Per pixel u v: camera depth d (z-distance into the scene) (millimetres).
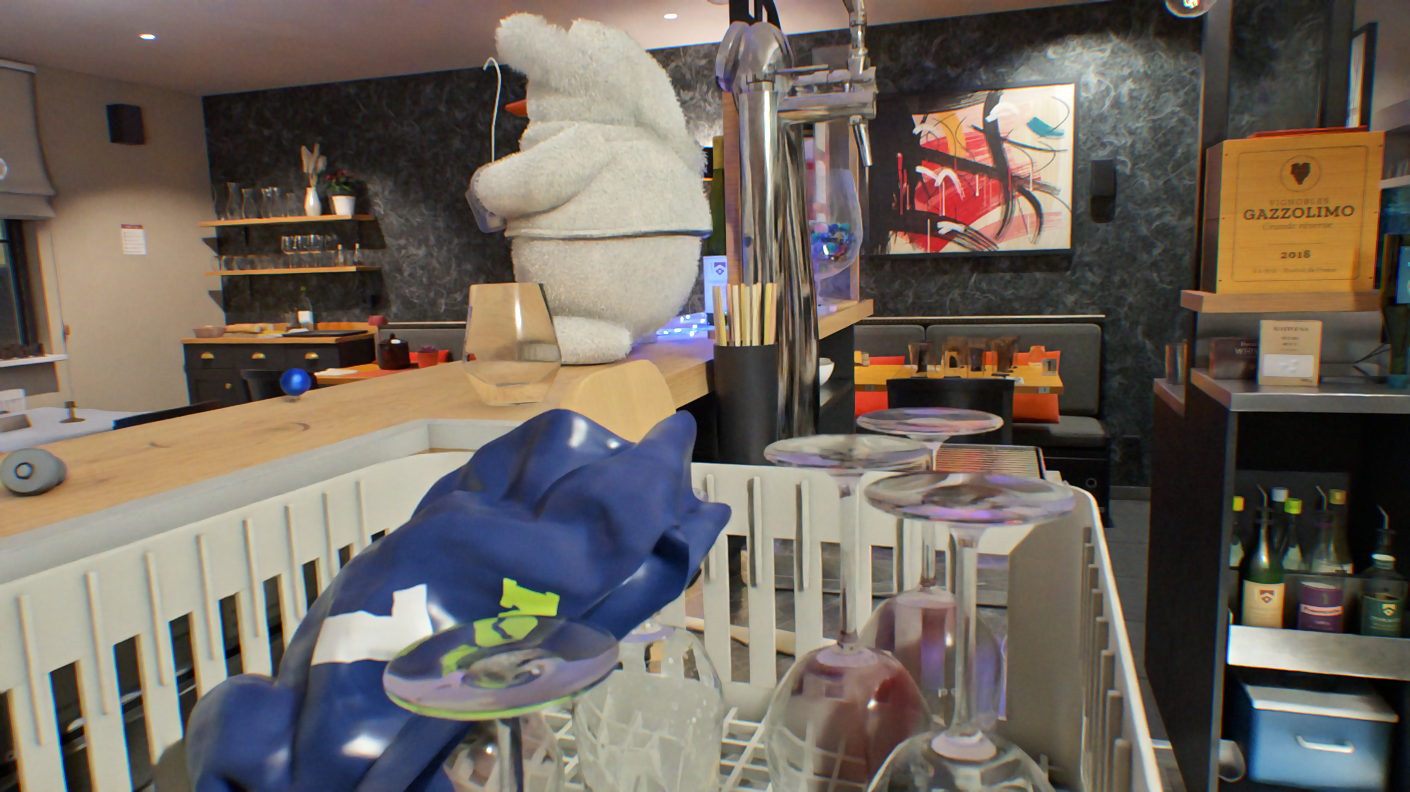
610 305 1093
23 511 486
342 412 793
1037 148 4664
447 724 324
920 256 4902
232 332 6108
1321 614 1887
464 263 5784
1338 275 1974
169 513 493
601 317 1105
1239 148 1994
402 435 684
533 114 1099
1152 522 2779
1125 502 4762
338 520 589
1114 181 4610
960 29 4721
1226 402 1893
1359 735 1963
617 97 1075
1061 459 4371
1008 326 4714
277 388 4333
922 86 4816
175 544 478
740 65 1231
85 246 5427
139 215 5763
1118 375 4737
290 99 5991
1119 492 4811
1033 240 4733
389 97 5771
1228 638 1940
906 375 4210
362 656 354
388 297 5989
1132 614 3307
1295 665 1904
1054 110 4614
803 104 1093
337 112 5900
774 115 1101
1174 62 4455
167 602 474
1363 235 1950
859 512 564
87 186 5433
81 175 5397
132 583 455
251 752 357
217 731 367
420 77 5686
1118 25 4504
